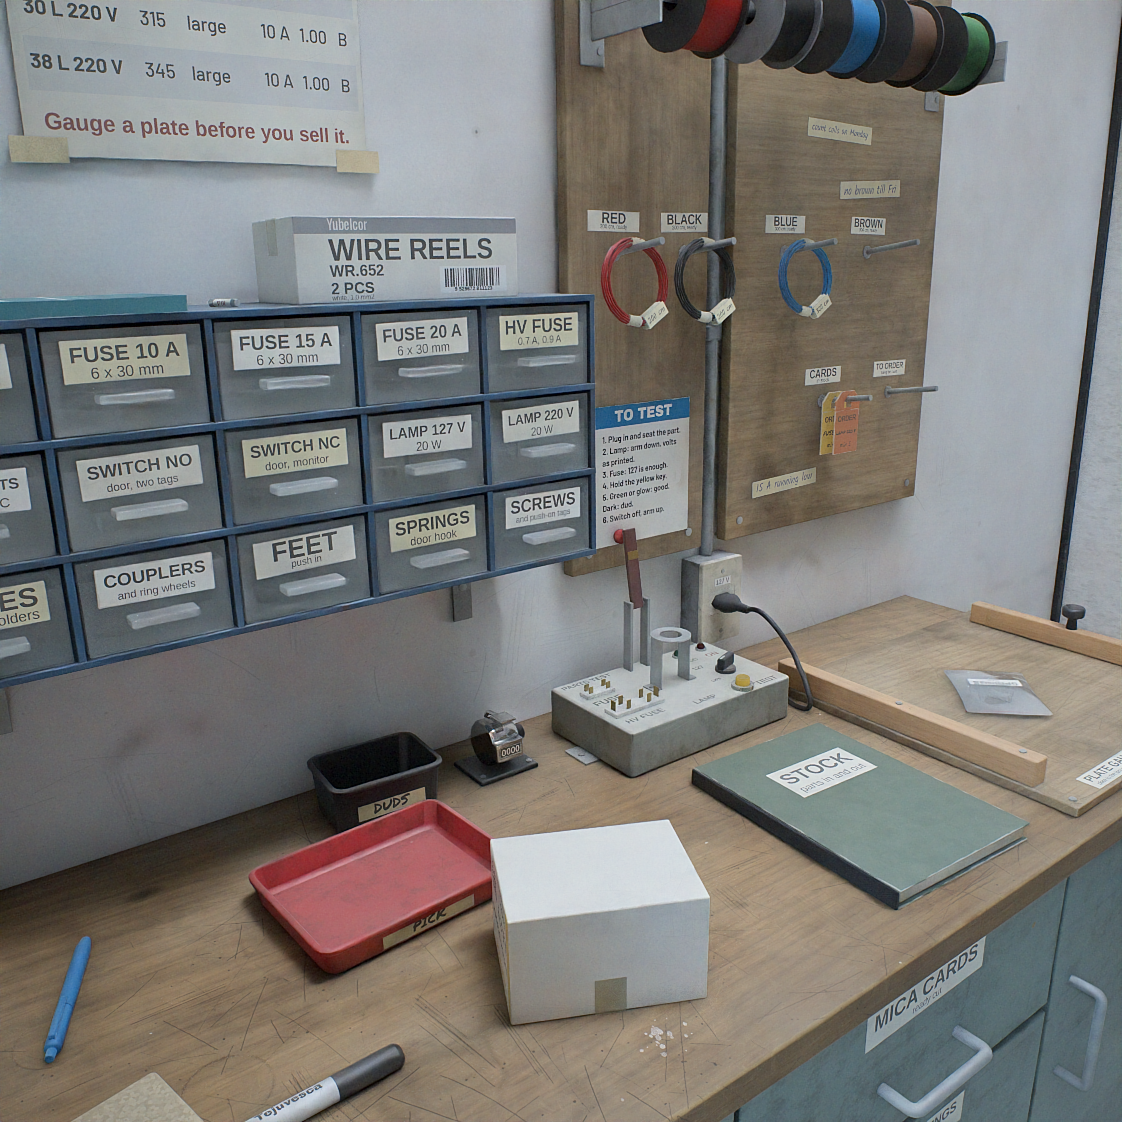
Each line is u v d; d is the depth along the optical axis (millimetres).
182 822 991
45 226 807
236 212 894
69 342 690
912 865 877
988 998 927
